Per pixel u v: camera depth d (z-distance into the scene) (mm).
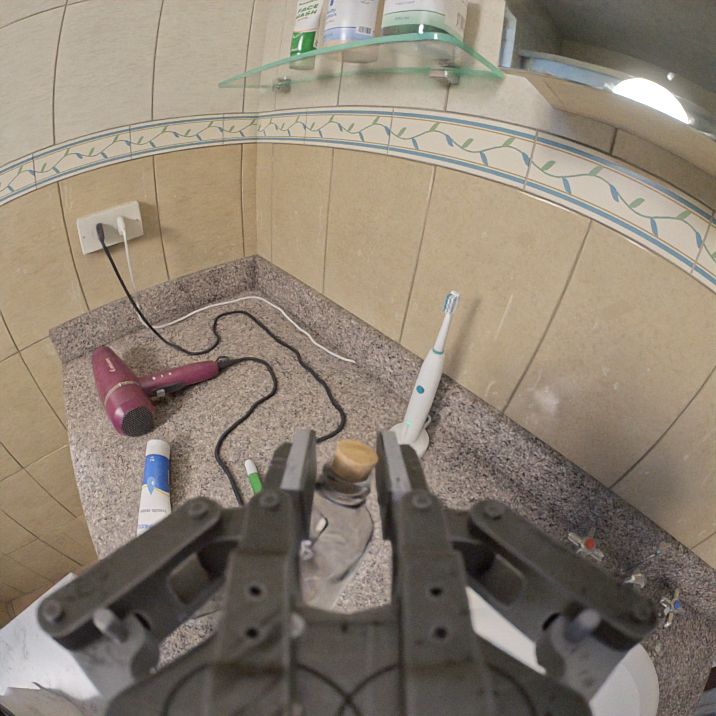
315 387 545
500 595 62
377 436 115
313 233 579
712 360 187
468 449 472
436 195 371
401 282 475
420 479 93
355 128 406
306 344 636
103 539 270
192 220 597
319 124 450
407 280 465
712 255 159
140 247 538
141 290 585
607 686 165
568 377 334
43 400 481
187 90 413
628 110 125
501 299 367
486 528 66
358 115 391
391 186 414
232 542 66
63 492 591
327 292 619
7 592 391
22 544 475
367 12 220
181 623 51
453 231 377
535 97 226
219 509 69
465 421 460
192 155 511
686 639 147
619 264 244
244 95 502
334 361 605
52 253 389
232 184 617
